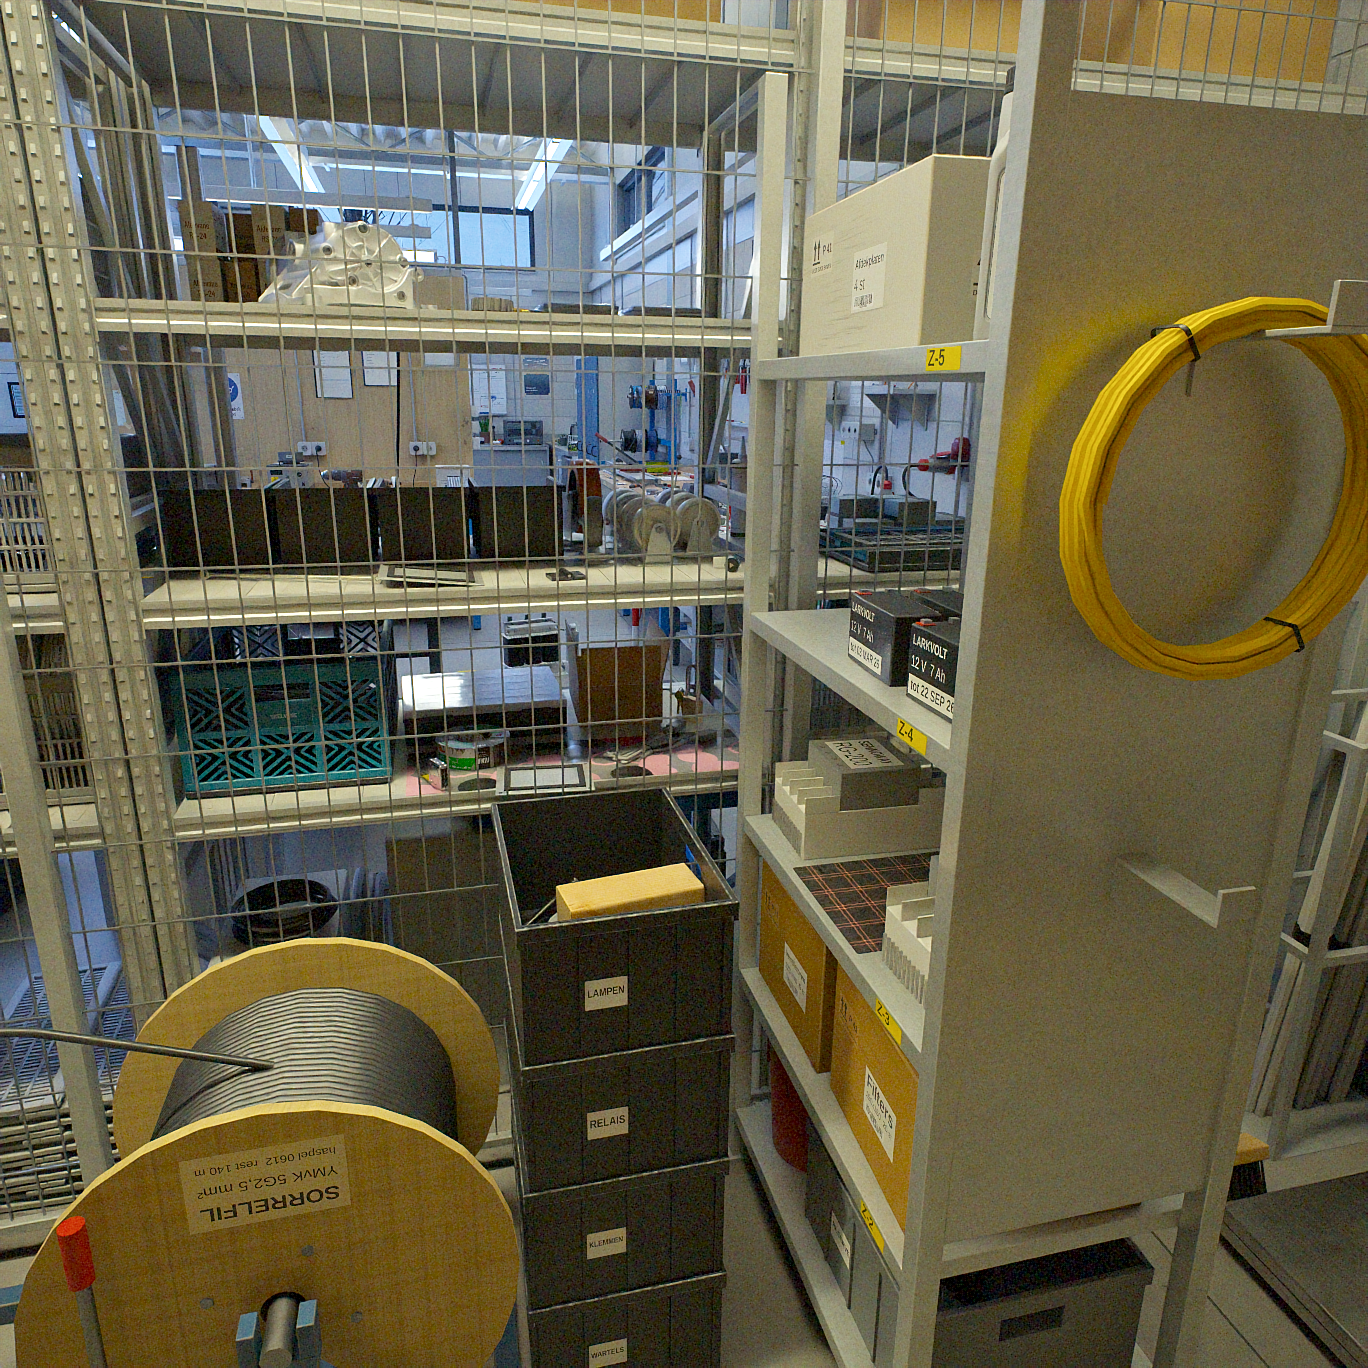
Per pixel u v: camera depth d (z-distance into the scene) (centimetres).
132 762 160.2
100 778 159.4
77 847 156.8
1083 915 109.7
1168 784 107.4
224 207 988.6
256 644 220.1
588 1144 136.0
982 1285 153.7
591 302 1134.2
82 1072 165.6
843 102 187.2
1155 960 114.4
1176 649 93.9
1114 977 113.5
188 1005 150.5
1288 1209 177.4
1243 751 108.7
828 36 149.1
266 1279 123.3
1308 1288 161.9
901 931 125.7
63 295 140.0
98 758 153.7
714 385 226.0
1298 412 98.0
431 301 628.7
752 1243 178.0
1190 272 90.8
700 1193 143.4
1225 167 88.7
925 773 169.0
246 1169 118.3
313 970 154.0
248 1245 121.3
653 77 176.9
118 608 153.4
